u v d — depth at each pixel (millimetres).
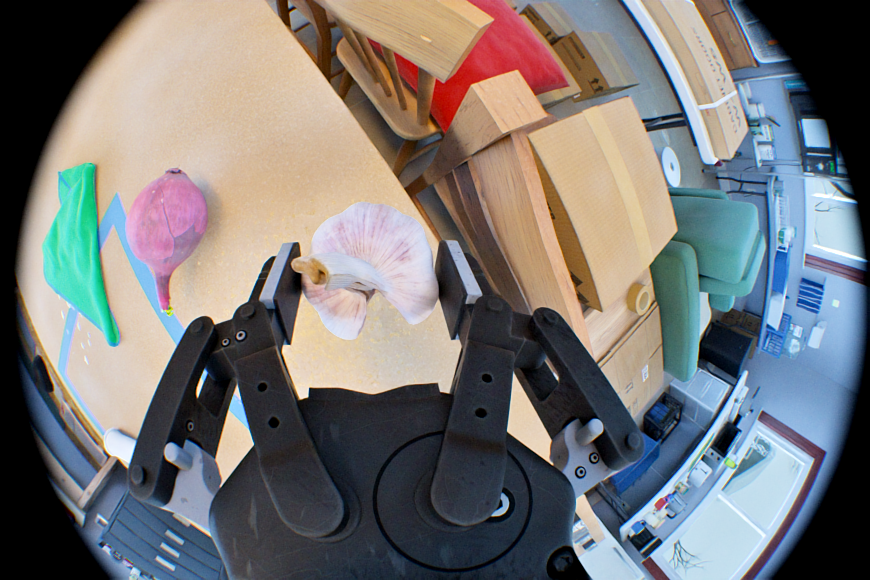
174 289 164
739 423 1405
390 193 197
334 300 98
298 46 134
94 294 115
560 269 187
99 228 109
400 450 51
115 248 126
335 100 163
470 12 103
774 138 629
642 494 1758
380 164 188
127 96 76
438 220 1056
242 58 121
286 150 166
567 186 363
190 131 129
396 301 100
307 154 172
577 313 202
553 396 79
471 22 107
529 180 164
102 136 76
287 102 152
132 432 169
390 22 134
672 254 756
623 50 964
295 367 213
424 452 52
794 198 696
